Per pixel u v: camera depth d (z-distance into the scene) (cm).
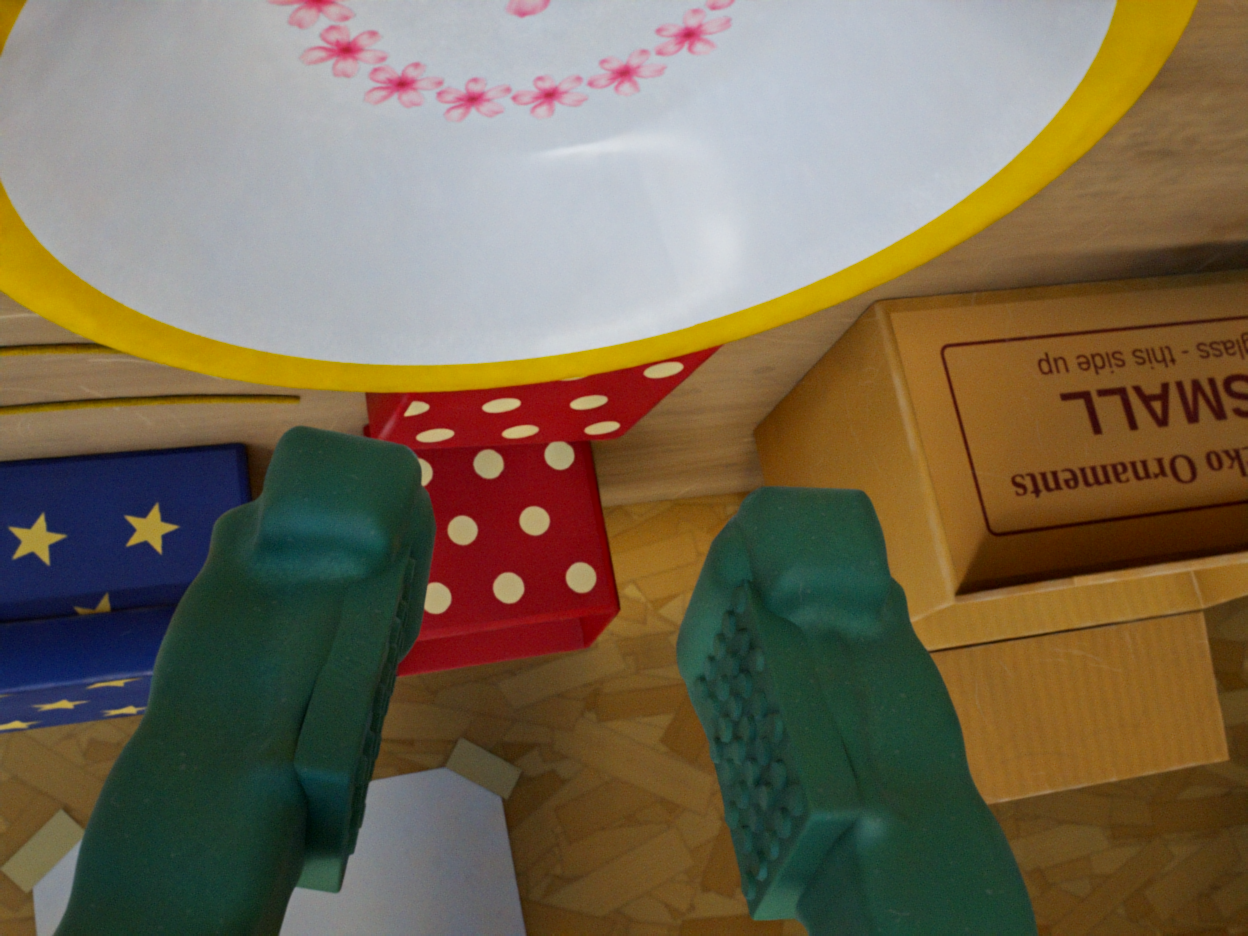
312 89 26.9
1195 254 46.7
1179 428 46.3
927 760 13.2
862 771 12.7
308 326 30.0
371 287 30.5
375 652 12.6
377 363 31.5
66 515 46.0
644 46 27.5
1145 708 59.1
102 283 25.4
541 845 62.1
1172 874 68.9
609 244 31.7
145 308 26.7
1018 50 24.5
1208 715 59.7
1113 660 59.0
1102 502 44.8
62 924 10.5
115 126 23.3
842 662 13.6
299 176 28.2
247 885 10.9
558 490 49.0
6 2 17.0
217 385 42.8
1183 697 59.5
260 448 49.5
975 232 29.4
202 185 26.3
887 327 45.3
